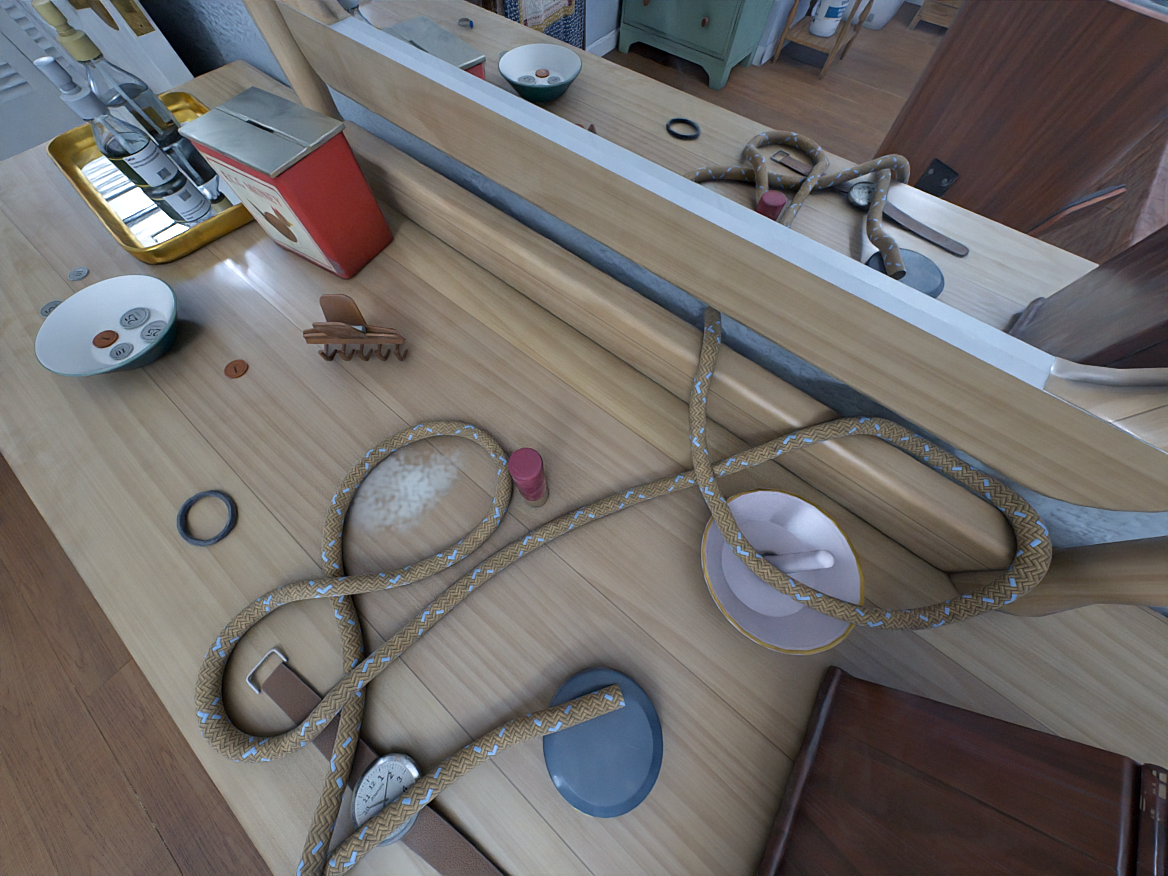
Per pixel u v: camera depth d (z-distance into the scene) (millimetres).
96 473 265
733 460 243
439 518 253
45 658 974
